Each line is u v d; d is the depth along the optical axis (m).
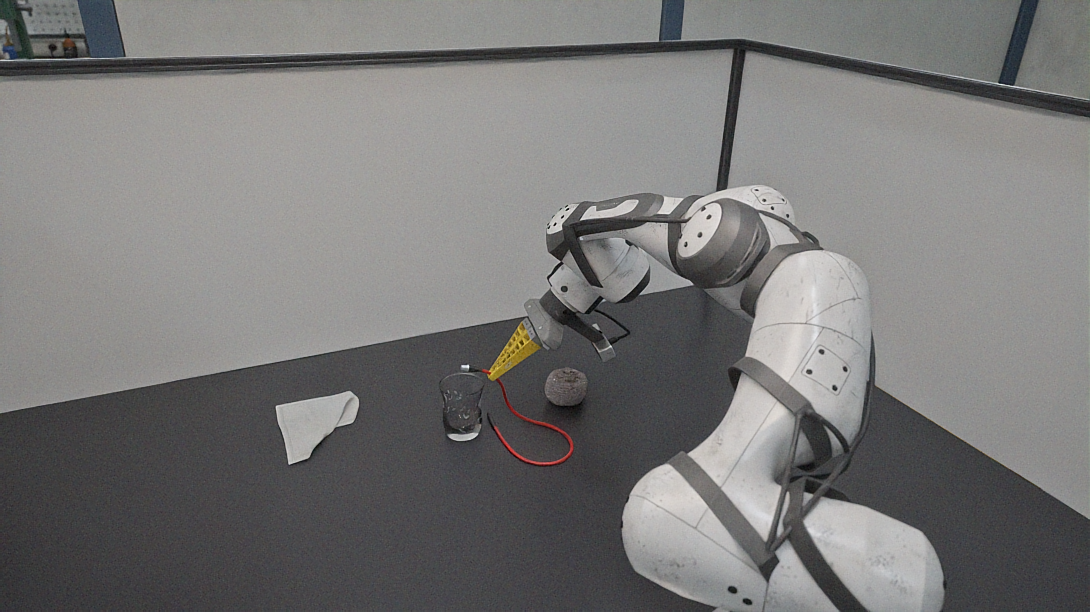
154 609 1.027
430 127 1.549
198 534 1.153
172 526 1.167
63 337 1.419
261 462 1.309
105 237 1.380
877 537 0.599
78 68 1.251
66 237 1.355
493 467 1.310
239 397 1.489
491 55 1.524
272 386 1.527
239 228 1.471
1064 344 1.222
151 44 1.359
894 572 0.584
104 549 1.123
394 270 1.642
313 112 1.443
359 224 1.568
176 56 1.317
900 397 1.531
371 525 1.176
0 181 1.282
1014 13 2.128
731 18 1.789
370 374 1.576
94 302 1.417
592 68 1.648
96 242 1.378
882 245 1.508
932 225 1.400
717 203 0.827
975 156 1.304
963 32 2.084
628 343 1.722
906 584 0.581
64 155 1.304
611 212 1.085
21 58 3.653
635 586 1.078
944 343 1.418
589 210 1.141
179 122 1.356
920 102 1.381
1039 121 1.200
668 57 1.716
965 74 2.150
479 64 1.540
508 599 1.052
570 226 1.128
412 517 1.194
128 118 1.321
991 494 1.281
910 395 1.508
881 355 1.556
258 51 1.428
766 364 0.696
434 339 1.718
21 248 1.333
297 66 1.381
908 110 1.406
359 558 1.114
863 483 1.297
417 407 1.470
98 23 1.307
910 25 2.004
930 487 1.292
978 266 1.331
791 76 1.655
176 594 1.050
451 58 1.491
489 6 1.560
